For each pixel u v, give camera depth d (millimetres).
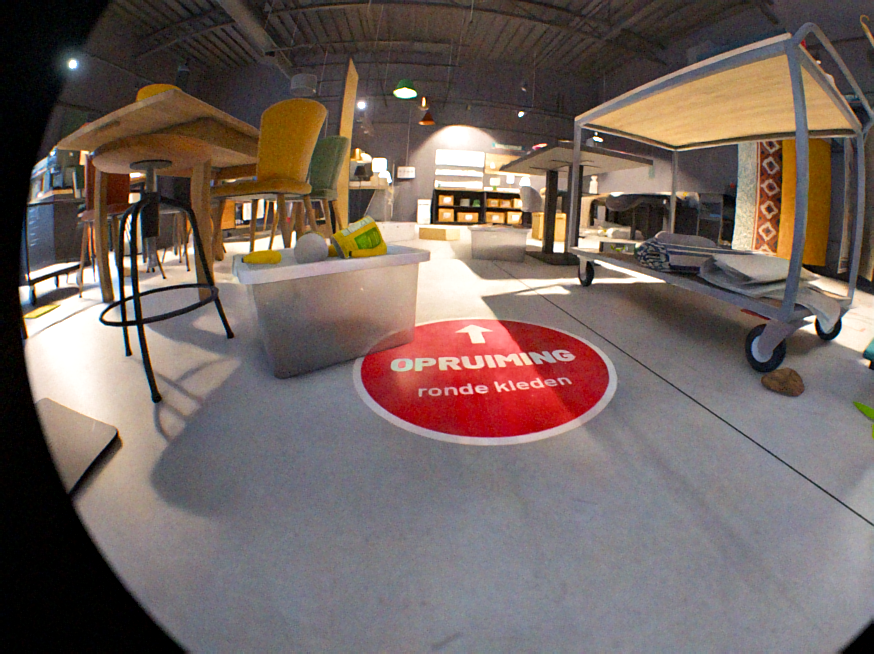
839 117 606
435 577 211
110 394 252
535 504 319
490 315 1024
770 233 3091
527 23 4902
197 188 767
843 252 2092
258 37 3243
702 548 227
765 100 739
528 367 680
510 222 8038
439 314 1002
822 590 106
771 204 3016
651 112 1151
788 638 77
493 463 388
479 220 8161
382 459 369
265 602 124
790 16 2466
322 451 358
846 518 177
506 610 182
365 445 390
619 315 1085
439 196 7465
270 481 276
